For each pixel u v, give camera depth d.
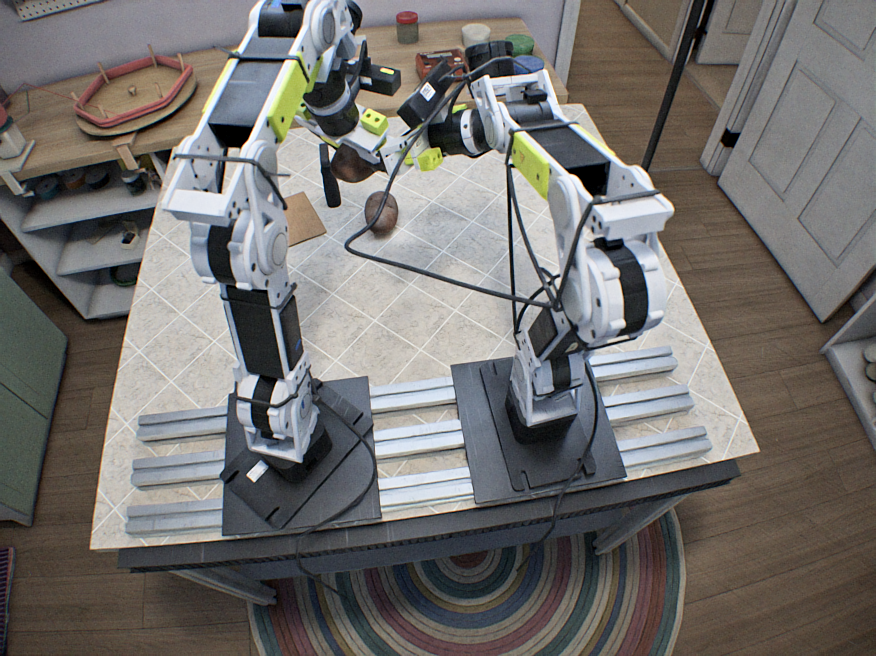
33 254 1.642
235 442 0.772
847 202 1.769
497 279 1.005
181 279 1.013
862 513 1.587
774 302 2.113
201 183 0.457
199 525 0.707
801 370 1.922
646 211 0.394
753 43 2.033
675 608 1.458
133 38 1.587
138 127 1.358
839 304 1.920
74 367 1.953
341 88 0.604
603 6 3.759
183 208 0.415
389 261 0.529
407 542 0.766
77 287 1.910
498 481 0.739
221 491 0.776
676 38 3.103
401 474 0.793
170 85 1.469
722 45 3.141
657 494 0.771
